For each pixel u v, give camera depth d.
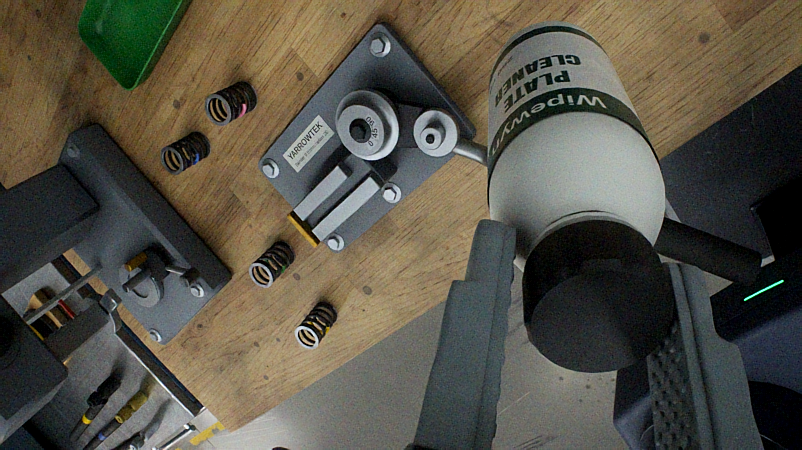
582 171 0.144
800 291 0.407
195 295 0.695
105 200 0.688
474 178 0.540
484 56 0.482
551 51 0.200
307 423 2.366
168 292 0.725
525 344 1.740
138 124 0.675
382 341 1.966
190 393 0.966
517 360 1.782
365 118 0.485
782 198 1.016
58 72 0.688
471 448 0.098
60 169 0.676
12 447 1.247
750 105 0.982
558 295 0.125
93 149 0.672
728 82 0.418
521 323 1.709
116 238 0.715
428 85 0.501
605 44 0.441
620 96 0.176
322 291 0.686
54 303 0.694
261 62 0.568
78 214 0.665
